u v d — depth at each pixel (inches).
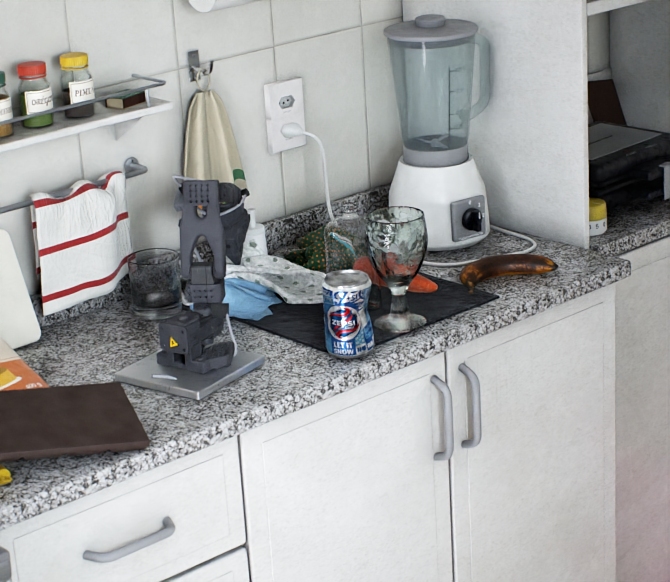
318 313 106.92
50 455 87.84
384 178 125.90
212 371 98.19
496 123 119.33
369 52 122.26
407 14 122.96
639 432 123.64
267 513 97.78
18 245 106.46
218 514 95.26
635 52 137.30
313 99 119.76
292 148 119.46
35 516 87.12
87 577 90.12
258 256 111.96
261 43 115.65
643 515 126.24
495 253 116.07
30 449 87.32
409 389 103.23
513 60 116.55
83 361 102.11
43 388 92.24
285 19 116.56
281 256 118.04
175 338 97.71
